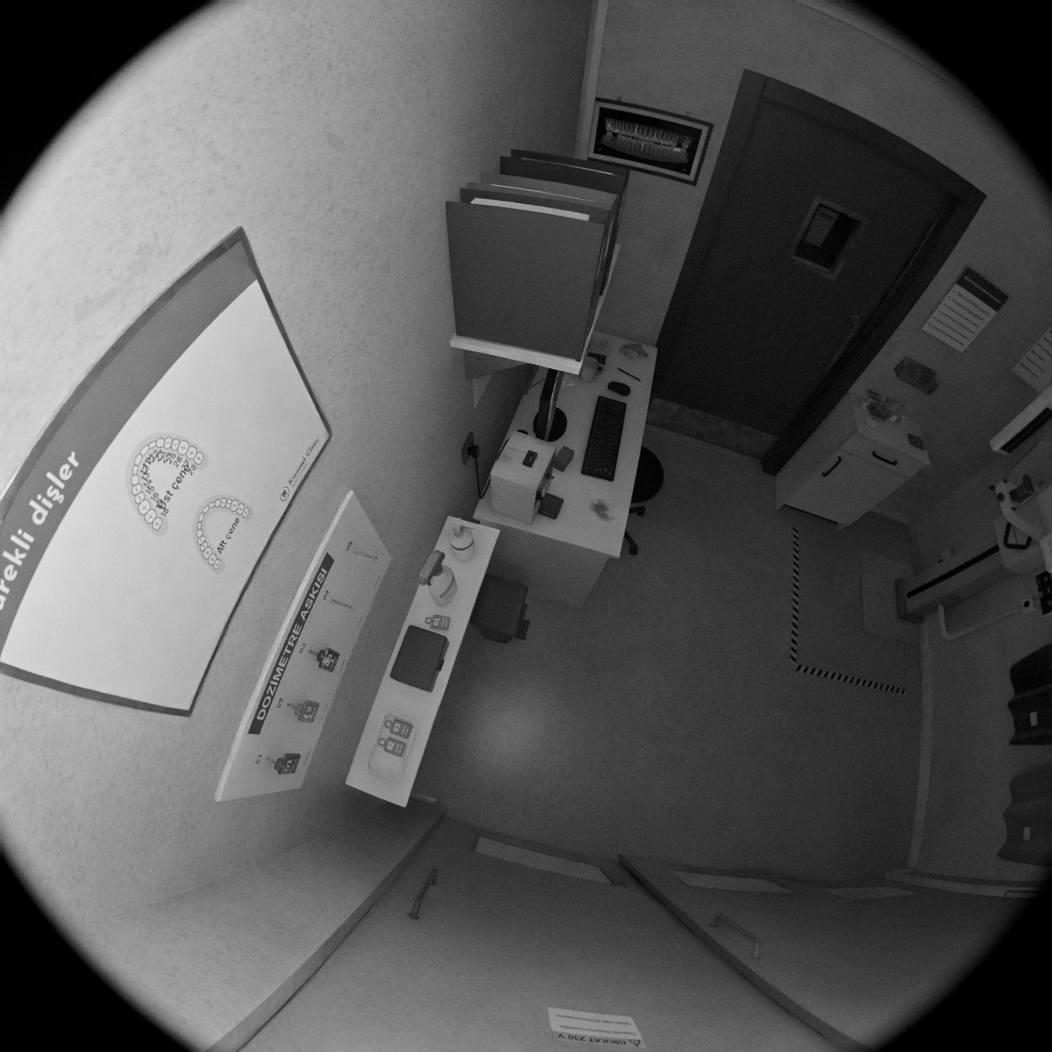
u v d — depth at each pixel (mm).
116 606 279
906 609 2244
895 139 885
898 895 1200
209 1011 193
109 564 266
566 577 1903
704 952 755
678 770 1879
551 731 1943
